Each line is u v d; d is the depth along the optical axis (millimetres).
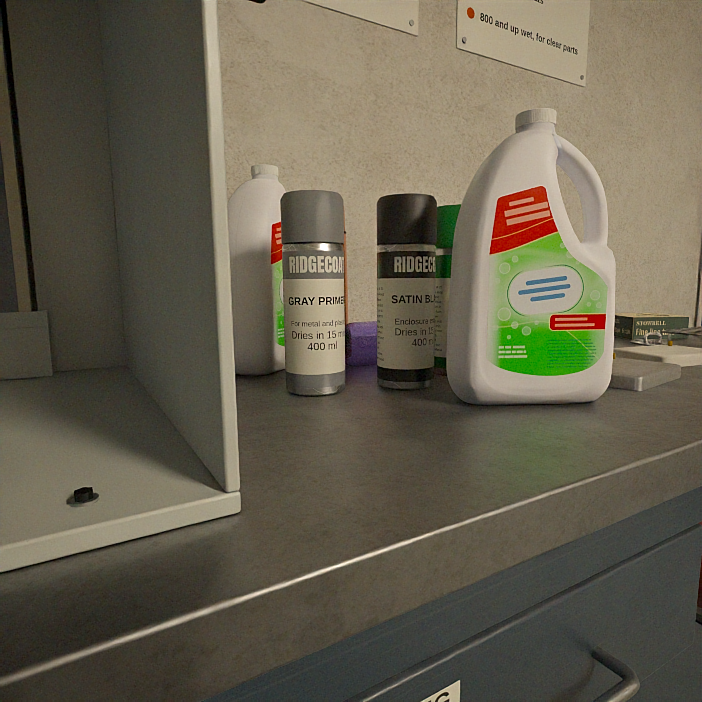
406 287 514
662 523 405
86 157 590
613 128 1435
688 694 950
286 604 196
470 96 1153
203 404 274
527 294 438
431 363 540
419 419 421
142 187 402
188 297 285
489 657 312
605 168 1439
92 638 165
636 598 398
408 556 226
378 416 432
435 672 288
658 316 957
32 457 304
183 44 247
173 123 282
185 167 266
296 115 943
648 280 1621
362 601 216
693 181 1689
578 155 445
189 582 195
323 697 248
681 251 1703
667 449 341
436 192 1135
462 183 1172
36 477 272
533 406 461
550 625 341
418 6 1048
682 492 354
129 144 448
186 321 296
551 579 336
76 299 602
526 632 328
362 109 1013
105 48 553
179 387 333
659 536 405
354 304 1059
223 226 231
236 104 884
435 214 521
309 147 964
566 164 454
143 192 400
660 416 423
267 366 617
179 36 253
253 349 605
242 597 187
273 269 611
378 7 1000
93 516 226
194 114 240
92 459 299
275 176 642
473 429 391
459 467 312
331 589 206
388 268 519
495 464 316
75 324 605
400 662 273
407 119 1072
